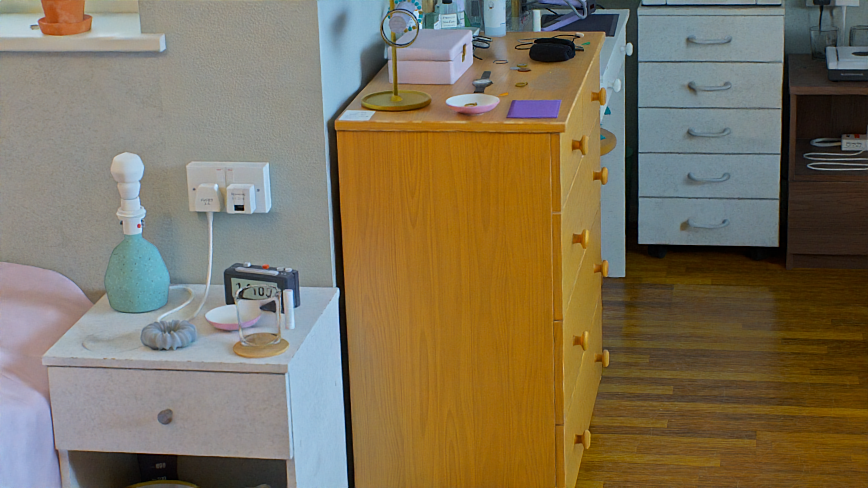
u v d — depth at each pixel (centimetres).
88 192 347.1
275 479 356.5
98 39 334.3
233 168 336.7
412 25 378.2
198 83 336.7
